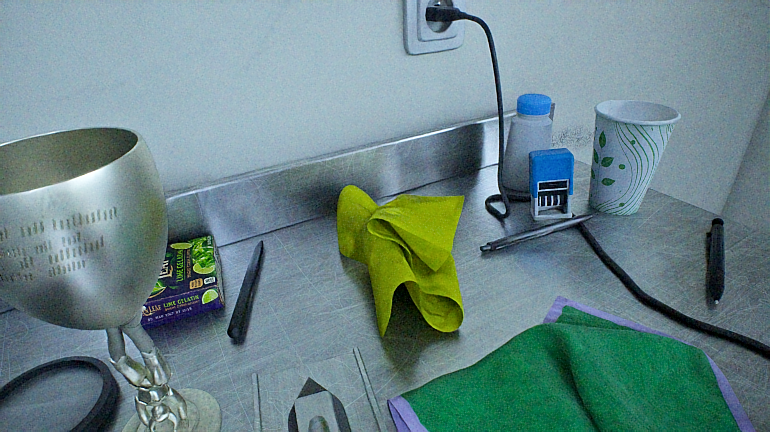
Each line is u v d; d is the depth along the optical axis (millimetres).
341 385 278
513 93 584
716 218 426
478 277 380
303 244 441
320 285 381
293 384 280
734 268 371
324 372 288
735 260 381
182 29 363
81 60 338
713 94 859
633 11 633
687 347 276
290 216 468
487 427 249
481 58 532
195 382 294
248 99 416
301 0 400
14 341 336
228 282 391
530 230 425
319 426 197
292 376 286
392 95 493
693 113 850
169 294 336
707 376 270
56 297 160
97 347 327
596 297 349
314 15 412
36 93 332
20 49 315
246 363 307
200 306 347
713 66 813
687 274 368
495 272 385
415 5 450
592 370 257
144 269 182
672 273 370
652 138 404
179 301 338
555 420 243
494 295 358
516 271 385
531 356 281
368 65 462
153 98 375
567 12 569
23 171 194
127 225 166
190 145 408
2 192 188
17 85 324
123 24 341
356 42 445
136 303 192
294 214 470
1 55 311
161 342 329
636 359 269
